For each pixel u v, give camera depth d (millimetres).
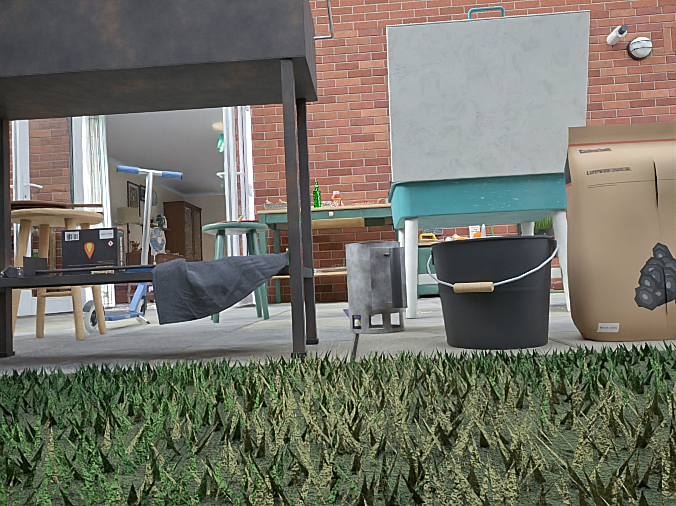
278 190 4671
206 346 1387
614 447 416
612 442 417
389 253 1433
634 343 1060
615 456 423
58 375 973
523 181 1999
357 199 4631
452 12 4659
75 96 1251
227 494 382
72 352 1387
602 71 4559
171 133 7199
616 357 851
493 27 1869
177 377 878
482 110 1927
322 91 4691
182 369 931
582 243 1129
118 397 759
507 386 626
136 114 6371
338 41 4705
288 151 1086
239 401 693
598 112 4544
